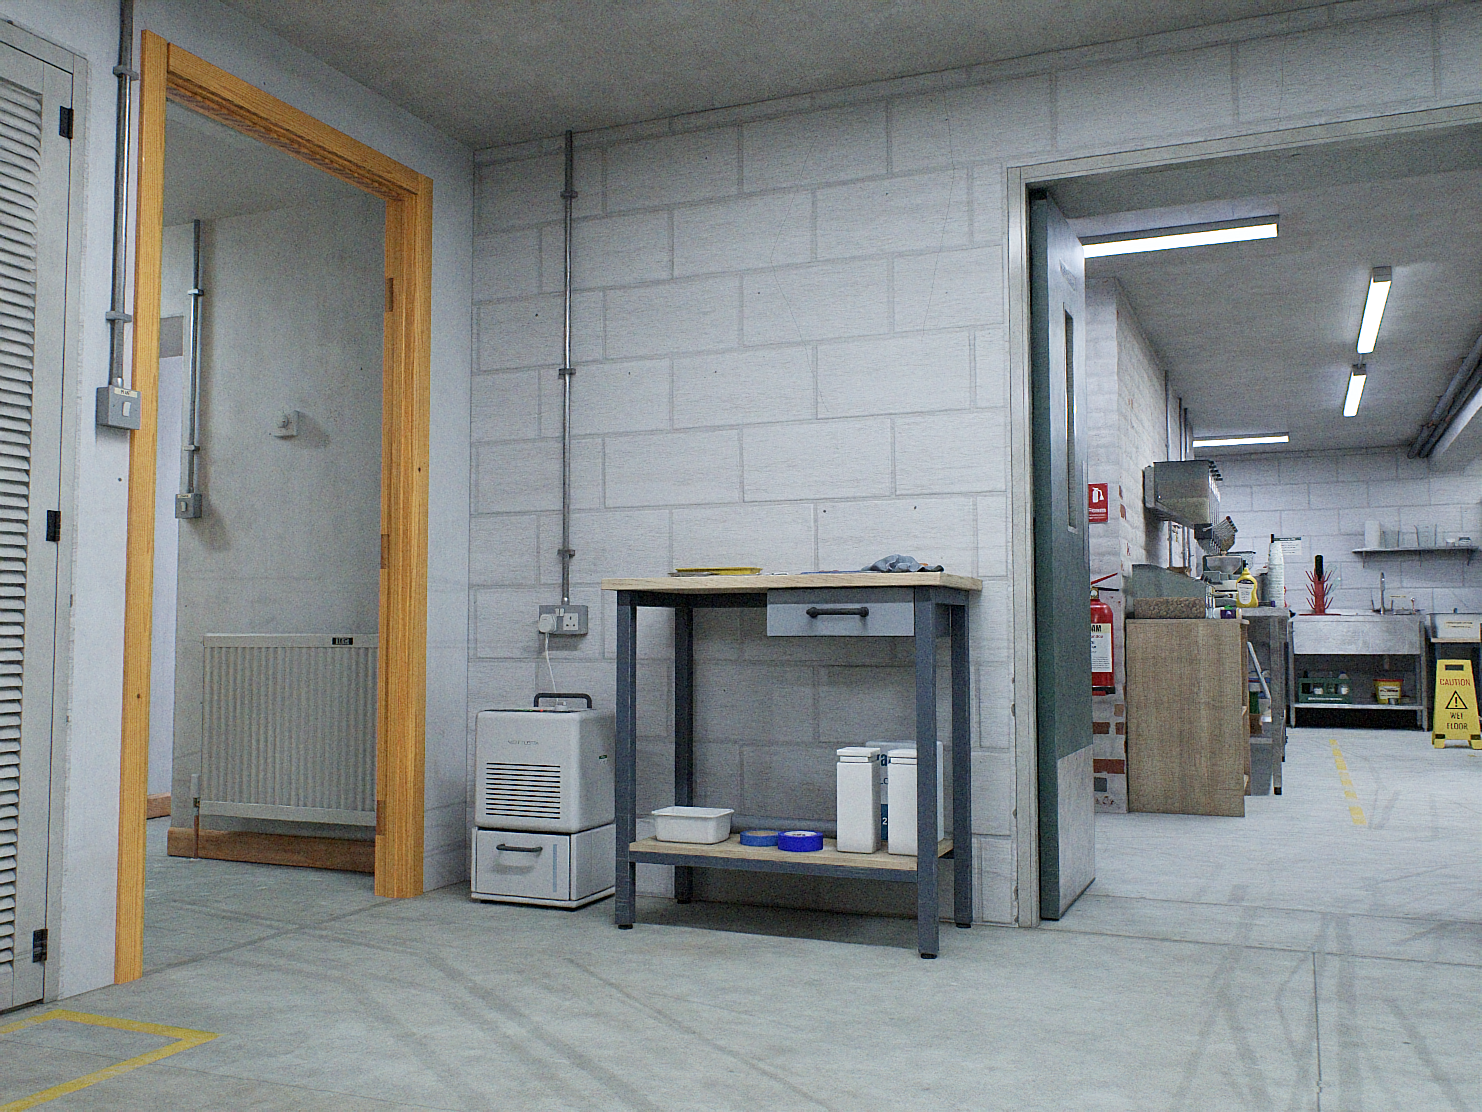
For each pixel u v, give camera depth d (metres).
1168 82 3.378
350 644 4.167
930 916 3.069
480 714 3.737
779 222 3.779
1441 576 10.691
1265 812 5.584
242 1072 2.278
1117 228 5.033
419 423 3.886
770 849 3.284
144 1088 2.198
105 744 2.857
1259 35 3.301
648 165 3.958
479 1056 2.363
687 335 3.875
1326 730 10.323
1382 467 10.907
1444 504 10.716
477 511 4.129
